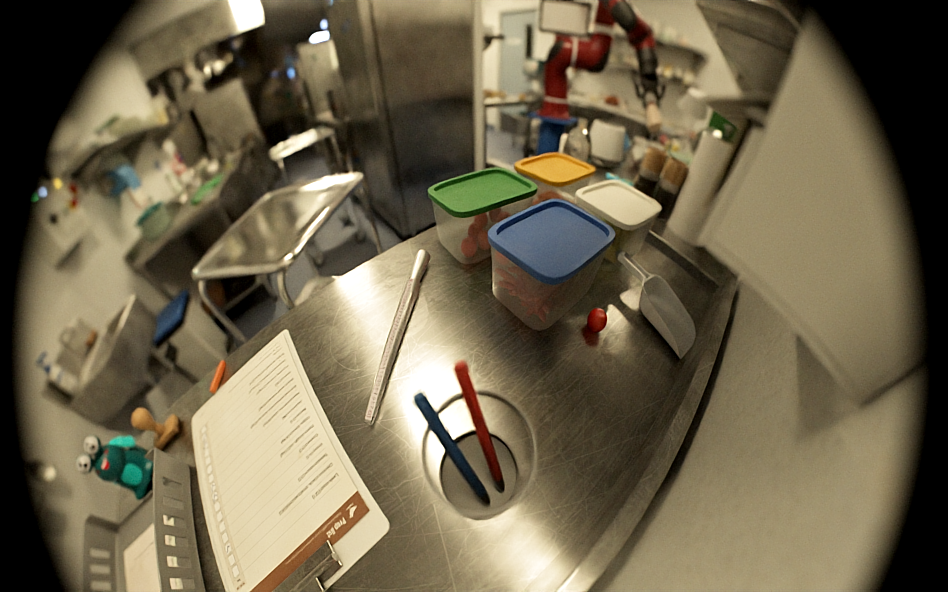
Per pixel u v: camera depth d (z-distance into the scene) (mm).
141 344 557
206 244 1709
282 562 181
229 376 305
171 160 1346
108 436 421
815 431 57
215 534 183
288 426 261
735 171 57
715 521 94
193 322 1032
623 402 272
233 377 301
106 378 381
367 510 216
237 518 198
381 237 2084
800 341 97
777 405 96
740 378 166
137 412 188
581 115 2288
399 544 204
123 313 532
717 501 103
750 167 51
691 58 1309
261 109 6074
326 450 248
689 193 413
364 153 1647
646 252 436
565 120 1031
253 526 196
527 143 2042
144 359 560
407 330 338
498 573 190
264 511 206
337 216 2411
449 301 364
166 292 1024
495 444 252
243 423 261
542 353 313
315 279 1110
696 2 158
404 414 275
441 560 197
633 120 1854
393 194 1579
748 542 63
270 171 3401
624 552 158
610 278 389
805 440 61
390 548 202
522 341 323
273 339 337
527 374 298
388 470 242
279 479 227
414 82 1139
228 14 962
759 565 50
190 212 975
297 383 293
